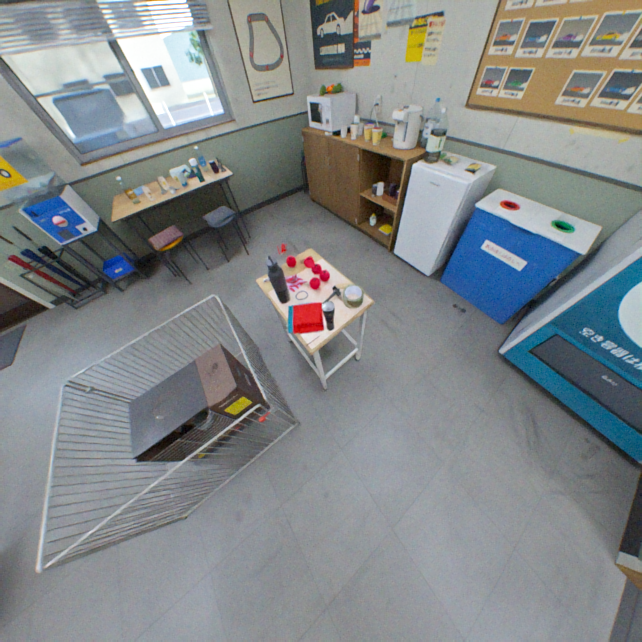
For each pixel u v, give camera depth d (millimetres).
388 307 1723
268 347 1585
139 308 1945
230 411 1046
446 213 1398
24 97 1292
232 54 1799
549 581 788
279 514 1004
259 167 2584
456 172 1282
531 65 992
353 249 2204
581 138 986
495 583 803
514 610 754
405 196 1707
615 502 904
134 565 910
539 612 743
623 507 890
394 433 1185
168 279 2168
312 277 1046
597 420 1003
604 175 983
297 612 804
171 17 1446
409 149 1559
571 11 817
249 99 2088
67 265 1776
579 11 802
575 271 1141
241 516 1006
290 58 2075
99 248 2040
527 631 719
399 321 1635
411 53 1400
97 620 807
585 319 858
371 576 852
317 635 763
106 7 1257
